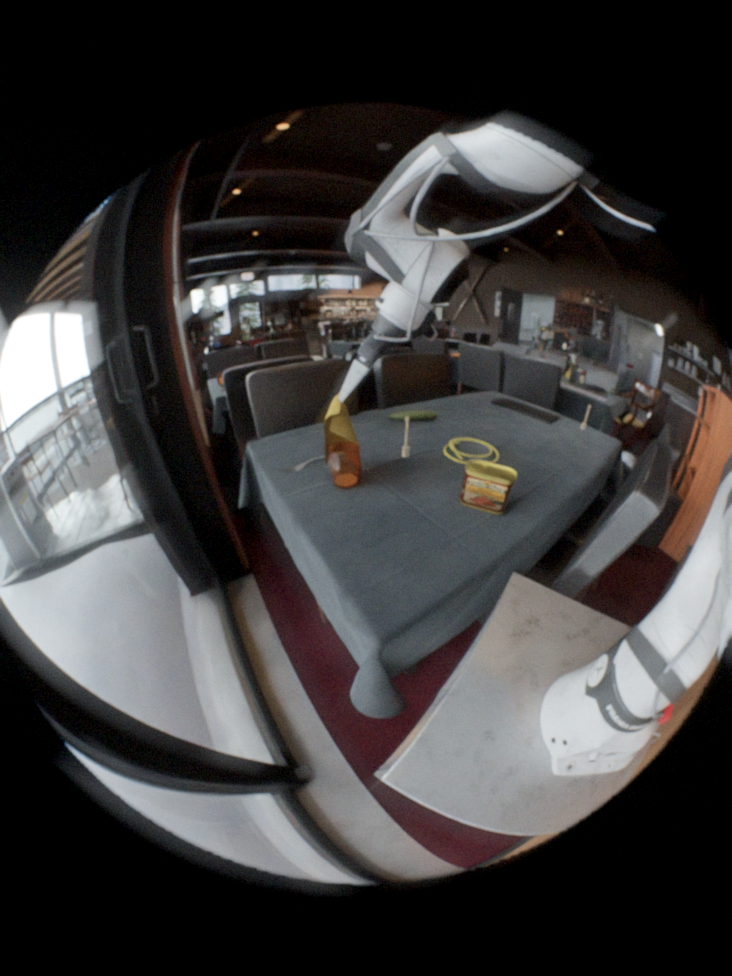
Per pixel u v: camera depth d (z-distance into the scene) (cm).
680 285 123.9
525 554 50.7
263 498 89.9
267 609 115.8
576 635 33.0
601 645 30.4
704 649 6.8
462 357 219.5
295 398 103.5
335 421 55.9
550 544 67.4
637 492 29.4
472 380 222.3
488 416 102.4
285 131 75.1
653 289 219.2
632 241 135.0
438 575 41.0
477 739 23.6
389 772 21.3
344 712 80.3
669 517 115.8
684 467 152.9
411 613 35.7
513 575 44.2
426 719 67.4
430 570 41.9
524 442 82.4
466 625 52.5
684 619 10.5
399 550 45.6
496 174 12.7
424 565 42.8
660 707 9.2
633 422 231.8
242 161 108.0
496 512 52.2
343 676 91.9
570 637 33.0
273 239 415.4
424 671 92.6
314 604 118.9
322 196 247.8
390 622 34.7
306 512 54.3
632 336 656.4
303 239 444.9
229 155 93.8
